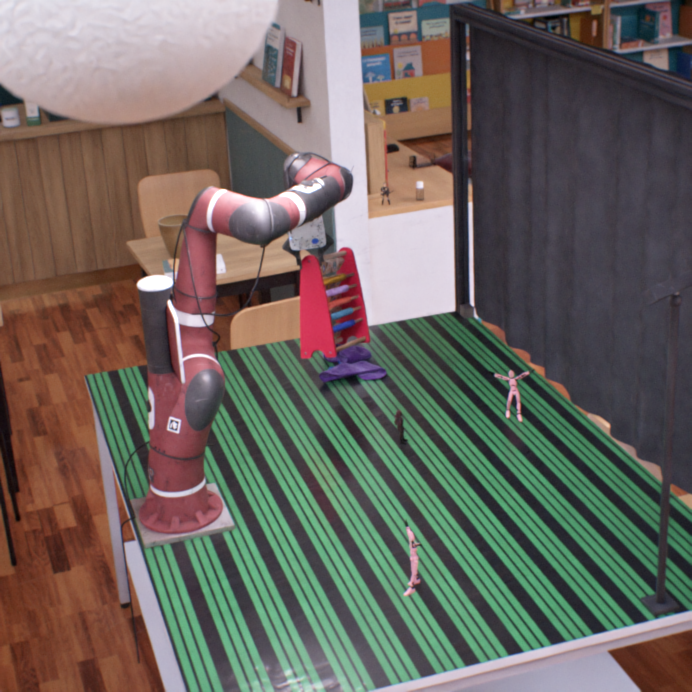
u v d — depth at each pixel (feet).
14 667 13.489
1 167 22.533
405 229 19.069
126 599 14.322
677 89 9.270
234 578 9.788
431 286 19.554
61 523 16.114
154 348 9.935
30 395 19.631
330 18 17.223
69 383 19.953
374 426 11.958
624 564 9.669
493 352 13.333
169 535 10.306
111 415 12.478
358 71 17.615
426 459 11.325
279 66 19.143
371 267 19.104
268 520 10.533
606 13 32.876
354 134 17.919
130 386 13.065
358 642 8.976
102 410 12.591
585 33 33.413
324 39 17.335
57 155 22.782
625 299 10.906
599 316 11.526
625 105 10.357
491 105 13.055
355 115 17.825
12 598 14.659
